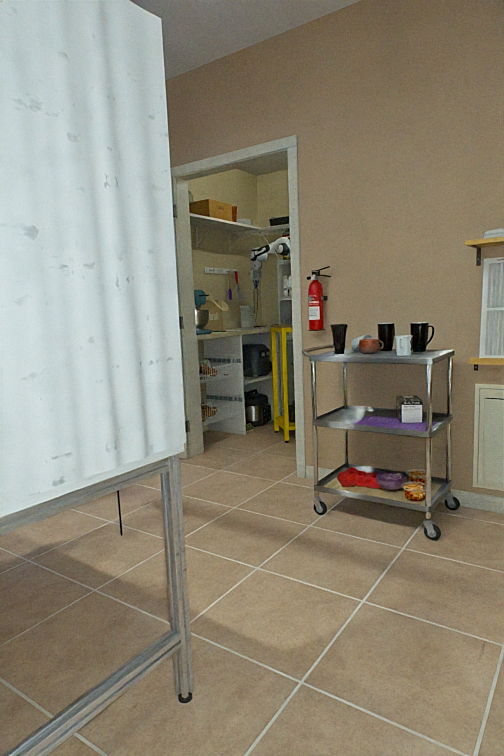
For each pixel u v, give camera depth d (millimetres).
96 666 1565
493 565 2059
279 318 4682
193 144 3338
